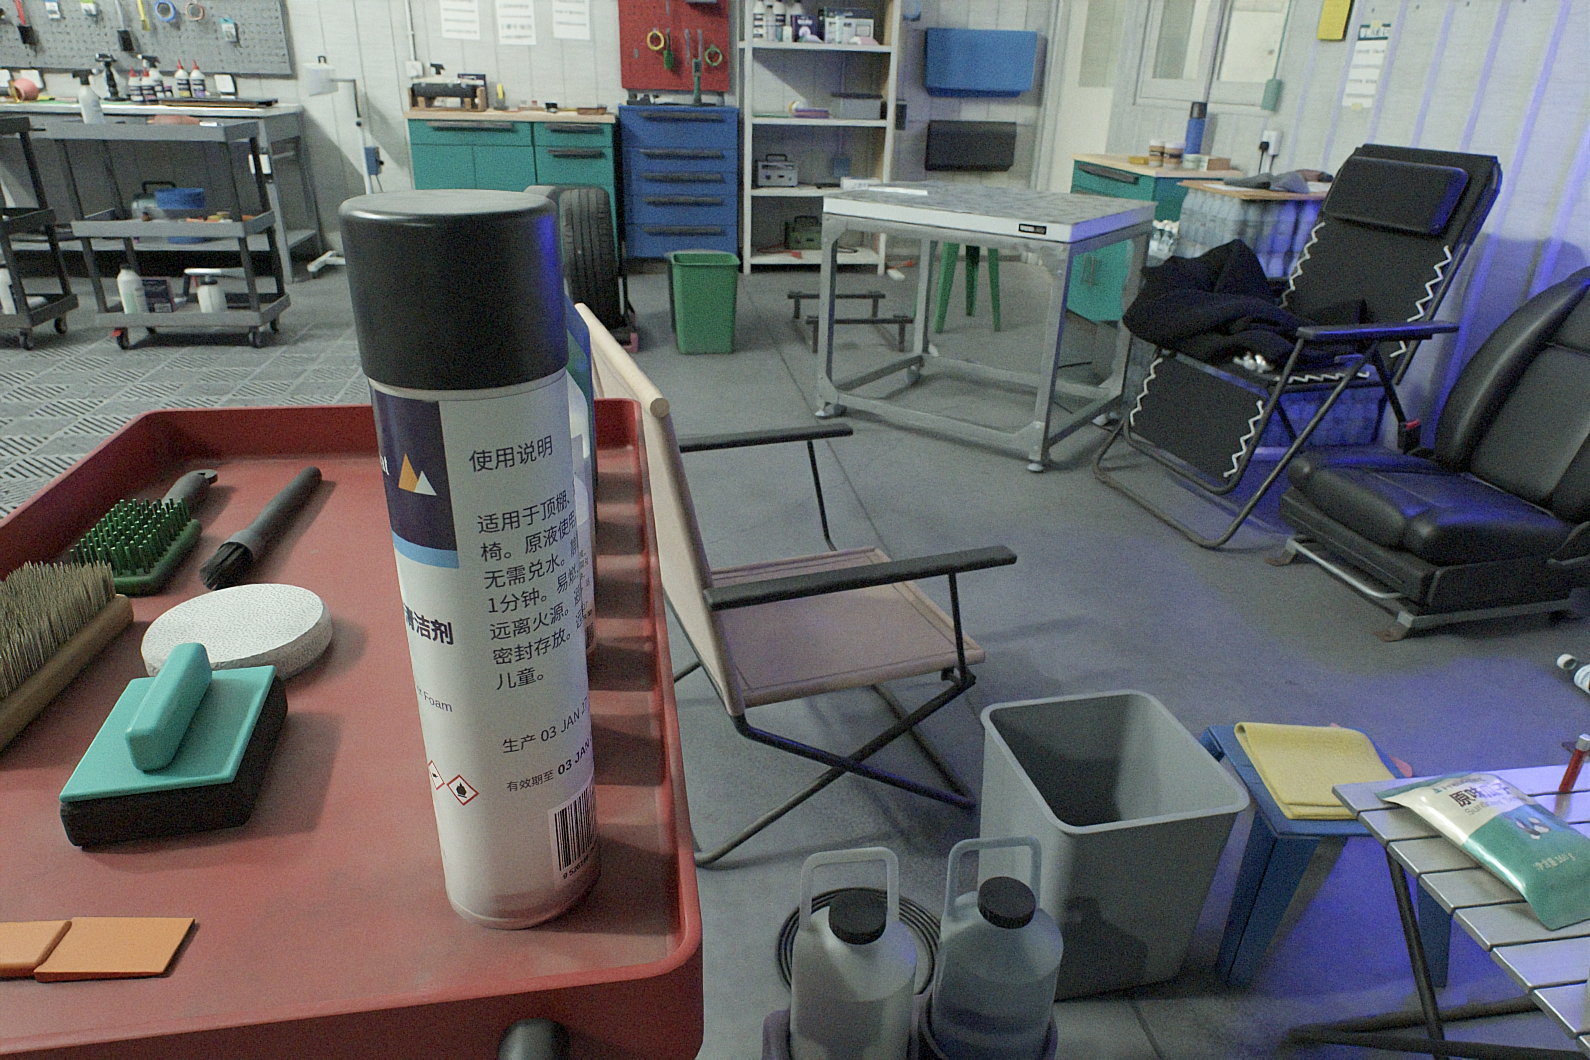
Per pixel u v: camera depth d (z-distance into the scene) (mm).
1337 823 1408
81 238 4112
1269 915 1424
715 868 1642
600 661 611
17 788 493
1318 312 2958
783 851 1682
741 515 2927
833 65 6249
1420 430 2746
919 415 3485
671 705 488
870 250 6608
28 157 4273
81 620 592
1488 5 3130
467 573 352
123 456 812
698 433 3562
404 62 5889
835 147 6455
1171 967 1446
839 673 1635
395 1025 334
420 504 343
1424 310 2747
